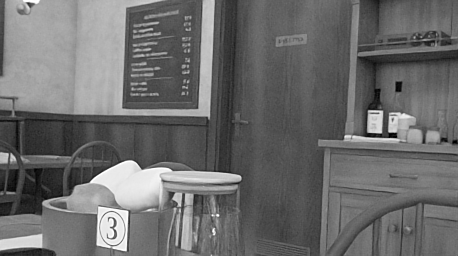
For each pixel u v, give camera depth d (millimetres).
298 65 3068
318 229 2968
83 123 4244
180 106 3506
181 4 3522
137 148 3814
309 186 3009
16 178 3839
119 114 3952
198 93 3421
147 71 3732
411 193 791
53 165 2886
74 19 4299
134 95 3819
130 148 3851
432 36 2240
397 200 799
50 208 699
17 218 1127
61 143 4255
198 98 3423
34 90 4045
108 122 4036
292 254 3071
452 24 2377
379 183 2124
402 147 2042
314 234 2984
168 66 3594
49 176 4181
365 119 2532
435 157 1987
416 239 784
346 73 2870
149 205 662
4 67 3846
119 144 3947
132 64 3838
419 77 2470
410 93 2496
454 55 2289
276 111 3164
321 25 2974
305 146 3030
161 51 3641
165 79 3612
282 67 3140
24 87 3978
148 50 3728
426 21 2452
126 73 3871
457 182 1931
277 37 3163
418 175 2023
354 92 2428
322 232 2291
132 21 3845
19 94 3948
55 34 4167
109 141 4025
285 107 3123
